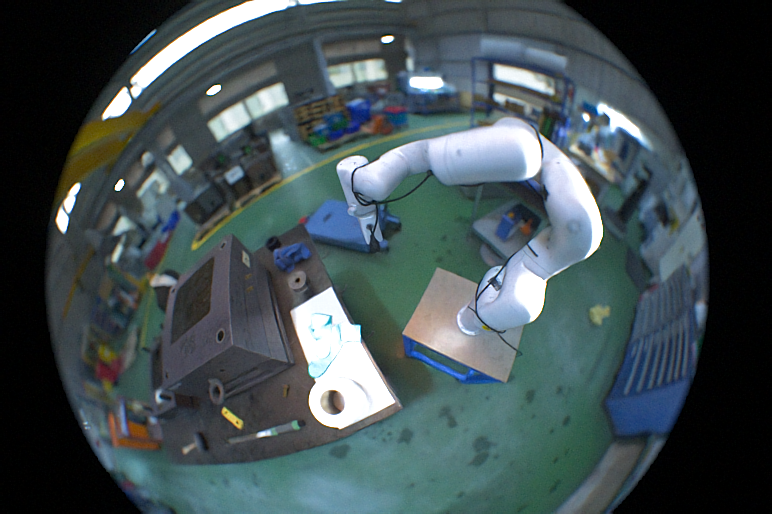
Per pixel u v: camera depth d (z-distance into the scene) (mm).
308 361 637
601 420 468
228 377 463
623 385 413
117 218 2239
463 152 204
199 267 576
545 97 959
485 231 1460
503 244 1360
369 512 619
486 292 400
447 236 1747
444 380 1115
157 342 610
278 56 5140
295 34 2420
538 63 627
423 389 1111
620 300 911
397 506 636
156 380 471
